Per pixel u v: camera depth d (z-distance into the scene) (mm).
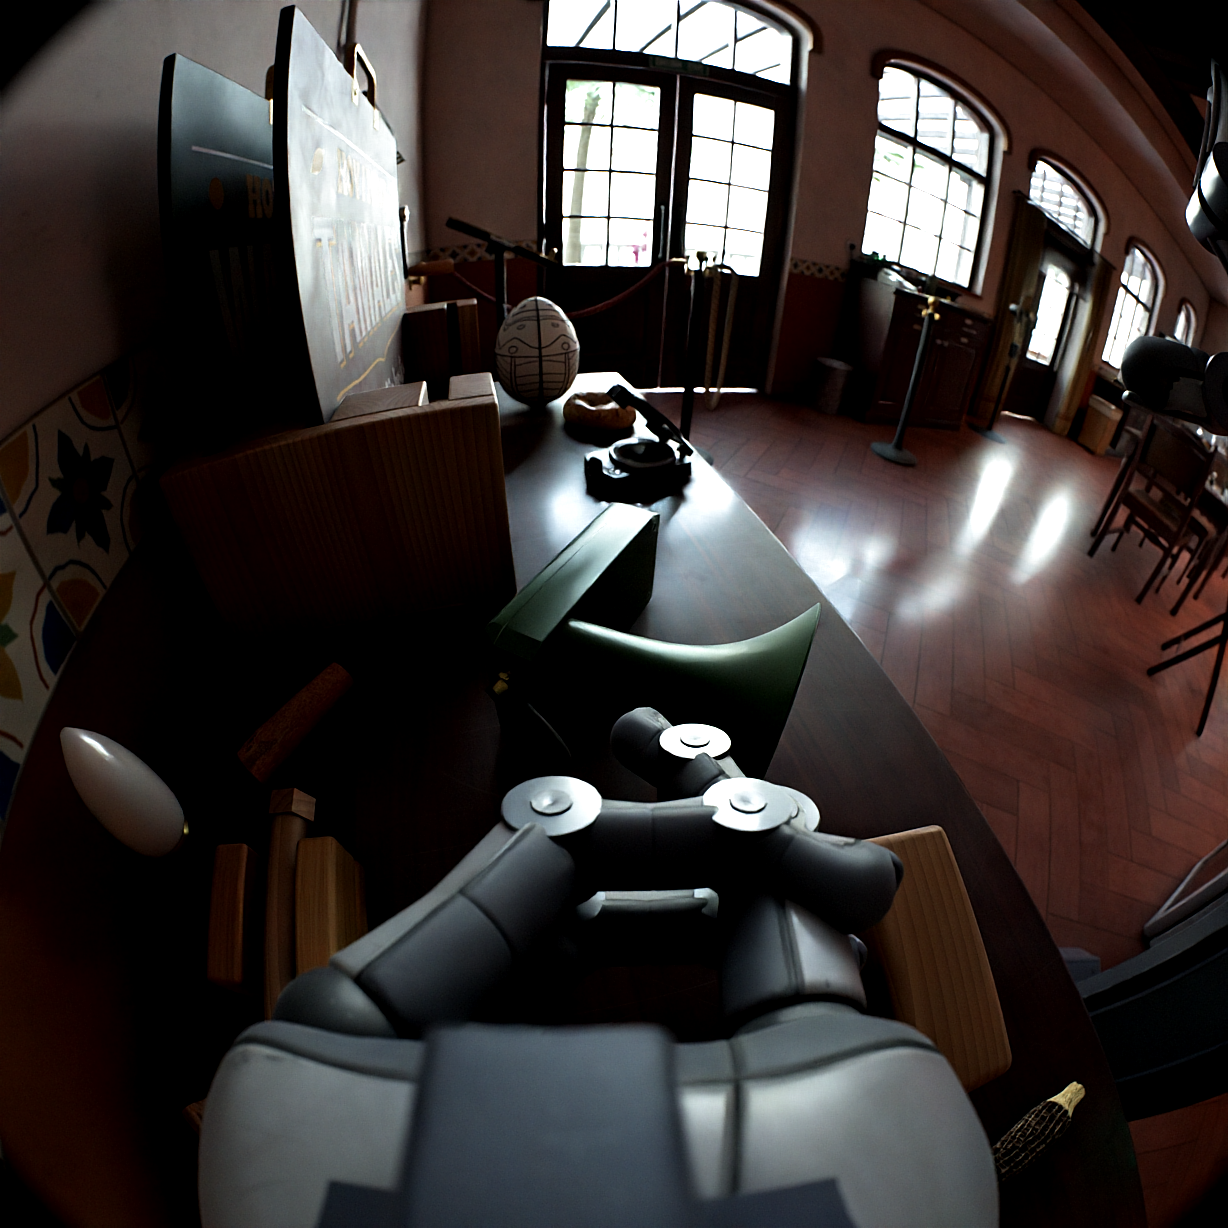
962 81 1501
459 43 1259
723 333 2955
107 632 166
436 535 269
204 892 164
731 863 79
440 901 63
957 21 1058
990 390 3478
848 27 1328
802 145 2017
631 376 3024
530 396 554
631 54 1544
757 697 161
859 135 1963
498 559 292
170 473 191
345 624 289
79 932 95
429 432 229
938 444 2929
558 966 77
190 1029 114
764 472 2287
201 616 266
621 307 2694
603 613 254
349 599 278
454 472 247
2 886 62
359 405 236
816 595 337
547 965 75
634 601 294
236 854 151
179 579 241
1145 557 2173
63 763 119
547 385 542
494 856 71
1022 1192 62
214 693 250
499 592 308
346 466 226
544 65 1521
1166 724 1181
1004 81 1424
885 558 1816
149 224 146
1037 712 1257
